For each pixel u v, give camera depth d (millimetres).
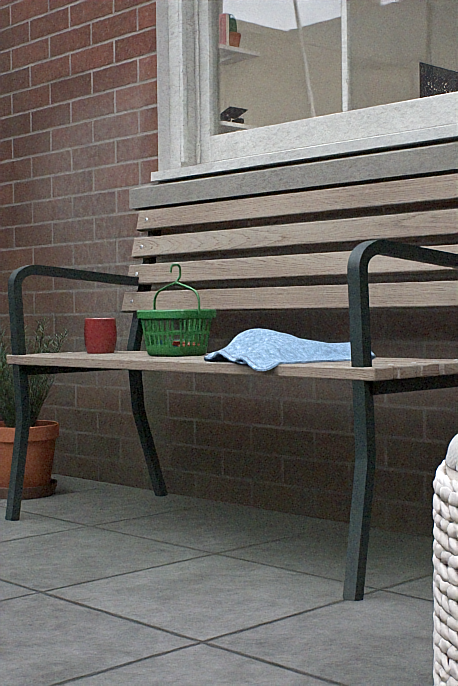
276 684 1535
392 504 2588
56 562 2310
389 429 2588
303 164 2701
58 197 3526
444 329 2467
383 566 2234
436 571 1214
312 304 2560
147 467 3242
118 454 3342
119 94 3284
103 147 3348
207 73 3171
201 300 2843
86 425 3455
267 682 1544
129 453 3301
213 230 3005
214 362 2255
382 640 1733
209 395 3038
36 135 3606
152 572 2210
